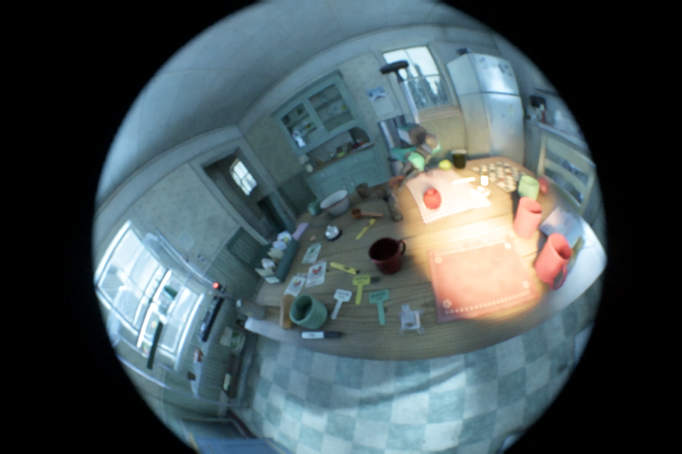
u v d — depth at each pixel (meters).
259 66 0.653
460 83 0.779
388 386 0.637
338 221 0.757
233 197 2.784
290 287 0.564
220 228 1.499
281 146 2.077
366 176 1.936
